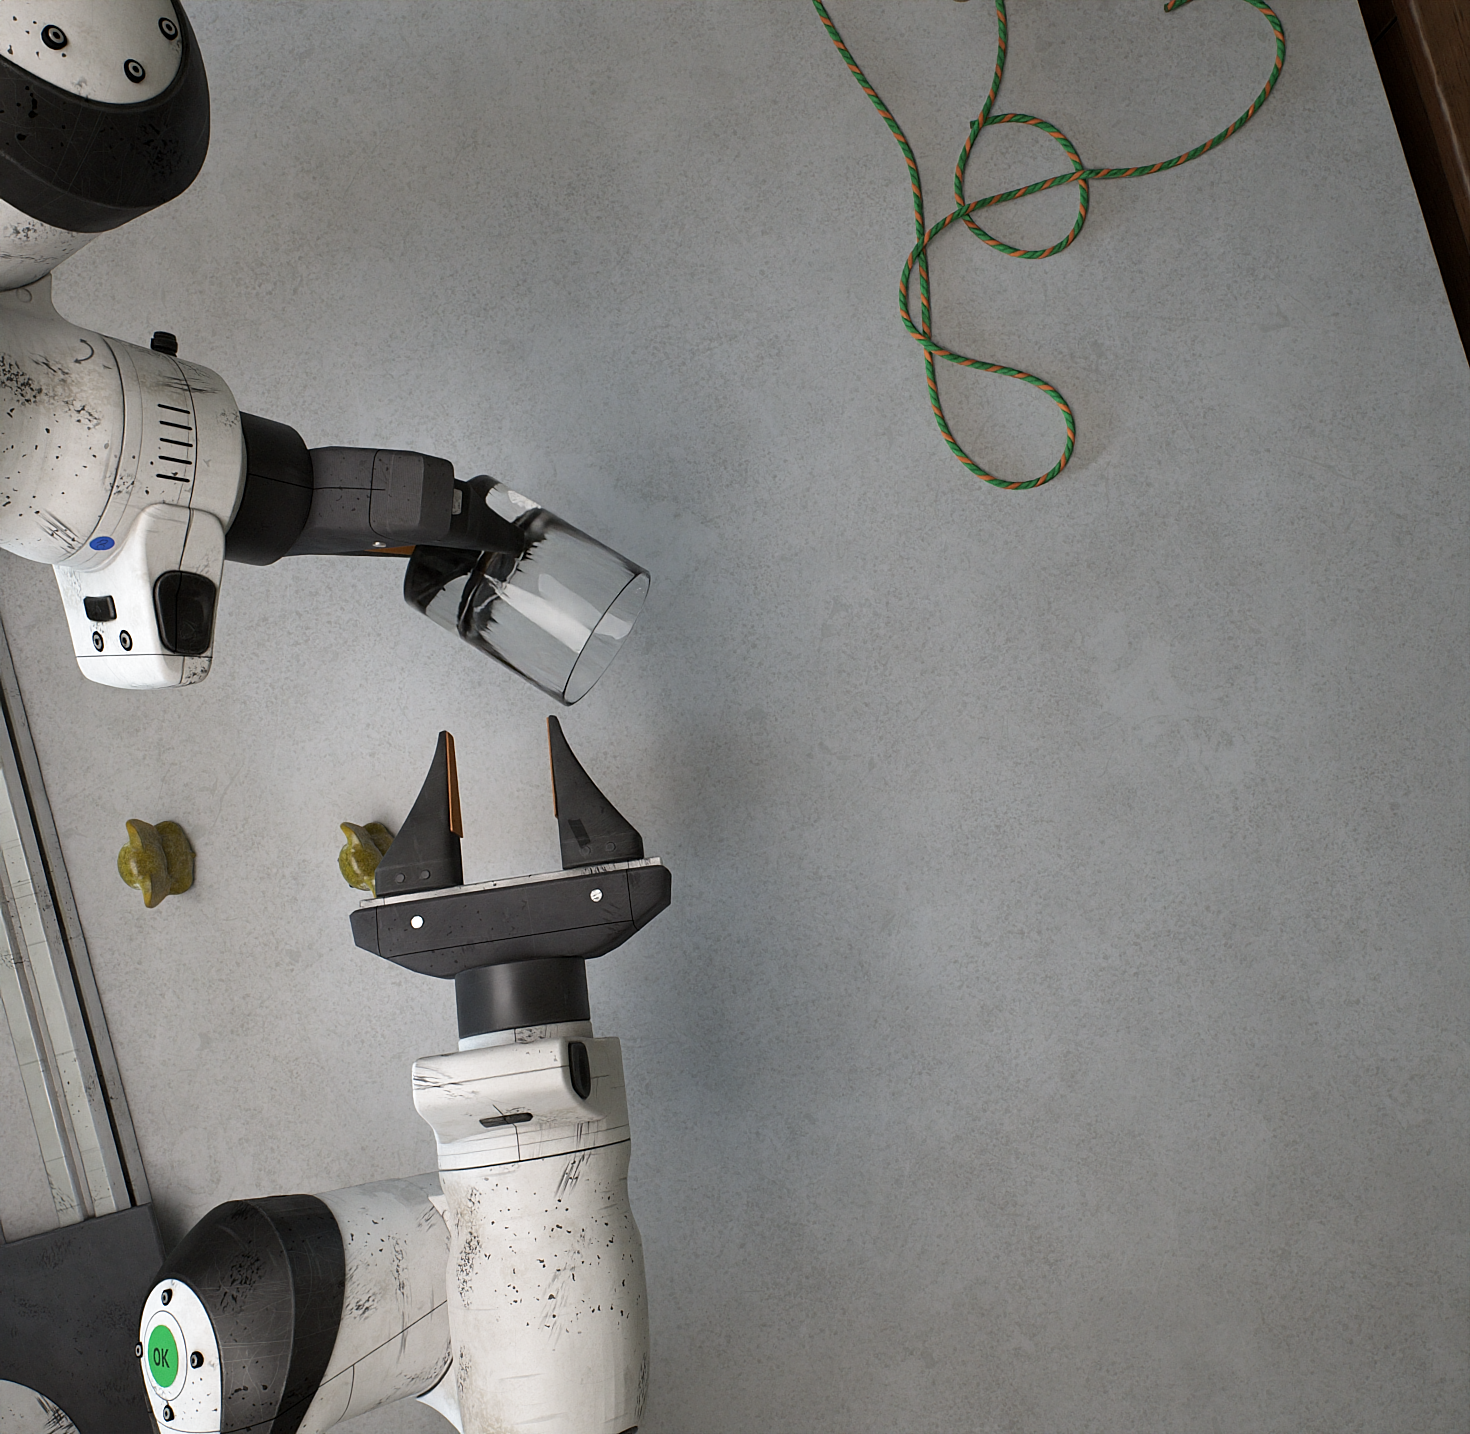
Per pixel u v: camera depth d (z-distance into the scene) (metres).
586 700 0.825
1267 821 0.823
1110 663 0.826
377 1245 0.524
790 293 0.835
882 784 0.823
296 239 0.836
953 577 0.828
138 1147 0.814
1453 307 0.967
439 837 0.581
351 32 0.841
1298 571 0.829
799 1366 0.809
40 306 0.427
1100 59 0.841
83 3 0.339
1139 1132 0.815
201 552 0.451
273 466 0.481
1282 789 0.823
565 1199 0.511
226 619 0.827
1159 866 0.821
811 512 0.830
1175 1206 0.813
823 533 0.829
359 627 0.826
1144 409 0.832
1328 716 0.825
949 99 0.840
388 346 0.833
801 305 0.835
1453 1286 0.812
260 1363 0.469
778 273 0.835
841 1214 0.813
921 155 0.839
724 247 0.836
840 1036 0.817
